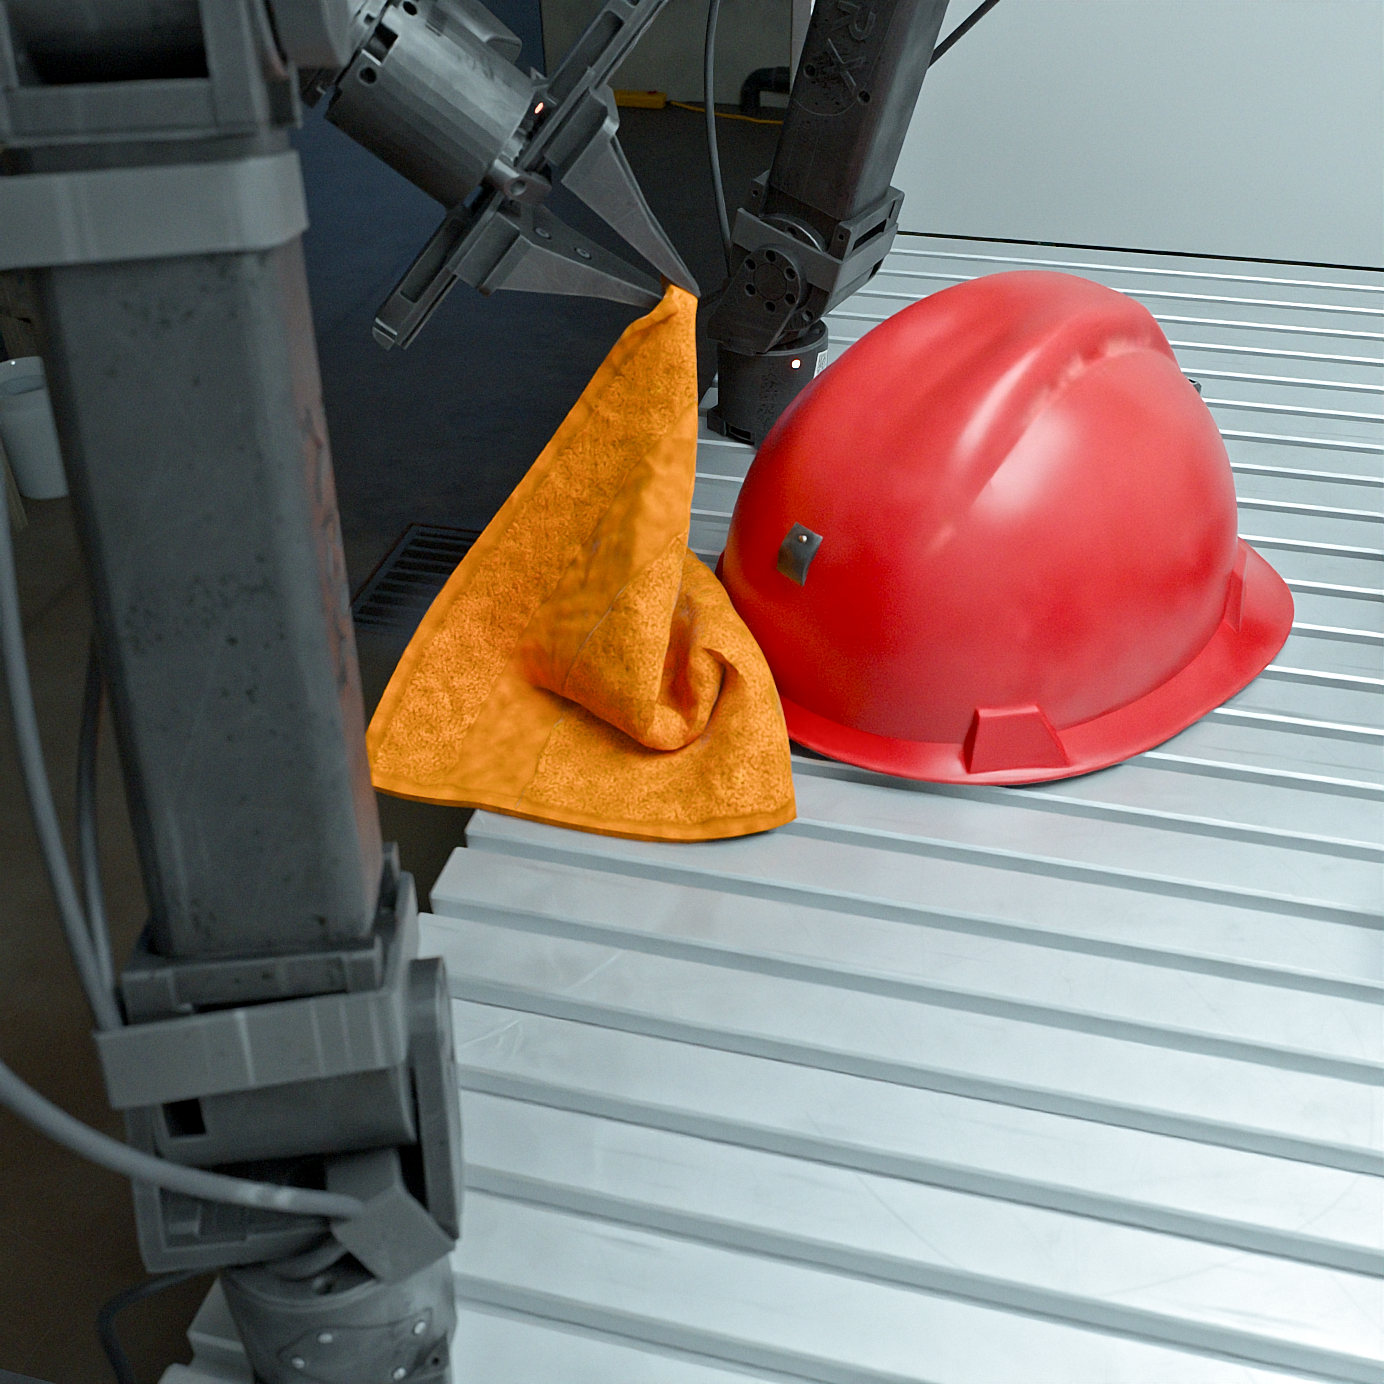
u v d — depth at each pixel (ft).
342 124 1.869
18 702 1.109
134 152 1.027
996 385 2.007
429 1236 1.325
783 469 2.132
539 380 9.470
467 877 2.001
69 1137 1.050
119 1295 1.520
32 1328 4.618
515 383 9.445
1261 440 2.886
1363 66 3.239
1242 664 2.280
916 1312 1.513
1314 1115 1.685
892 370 2.096
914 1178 1.672
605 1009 1.829
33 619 7.551
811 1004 1.822
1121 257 3.545
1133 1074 1.733
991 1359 1.474
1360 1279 1.532
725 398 2.859
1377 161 3.339
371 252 11.122
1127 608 2.069
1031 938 1.926
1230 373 3.081
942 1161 1.650
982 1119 1.690
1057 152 3.495
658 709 2.114
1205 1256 1.555
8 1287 4.726
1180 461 2.105
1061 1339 1.488
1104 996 1.823
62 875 1.159
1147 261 3.524
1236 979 1.880
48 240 1.030
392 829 6.313
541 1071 1.753
